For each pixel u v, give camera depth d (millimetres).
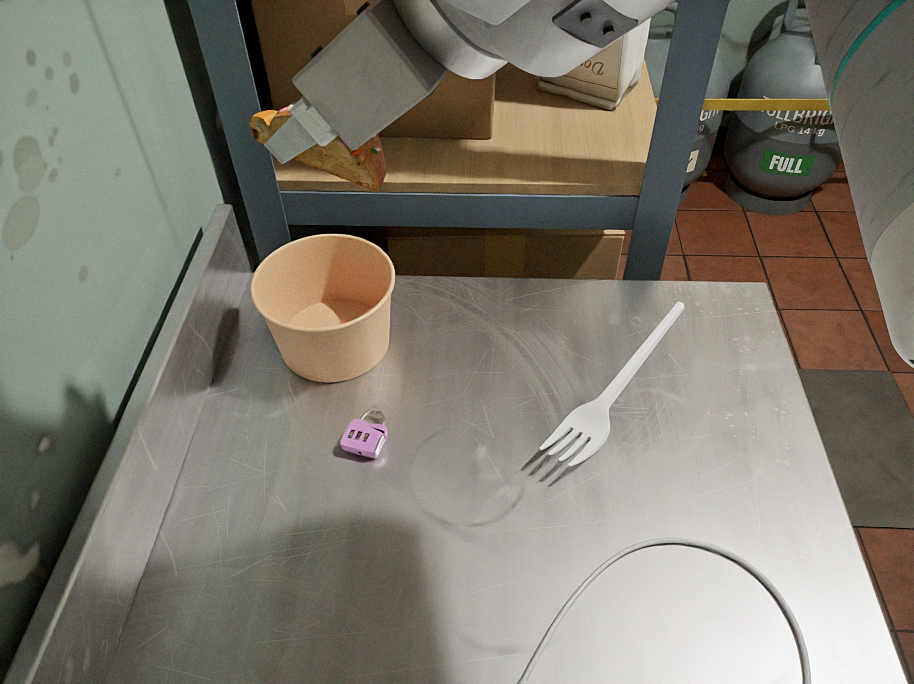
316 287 661
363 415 581
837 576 494
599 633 470
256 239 763
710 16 576
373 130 298
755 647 463
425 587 493
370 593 491
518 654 462
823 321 1872
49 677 398
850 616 475
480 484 546
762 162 2034
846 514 525
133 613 485
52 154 447
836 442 1622
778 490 539
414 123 745
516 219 730
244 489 547
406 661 461
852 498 1527
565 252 889
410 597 489
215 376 623
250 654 466
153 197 580
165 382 528
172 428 542
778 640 466
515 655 462
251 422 589
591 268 907
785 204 2140
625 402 596
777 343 637
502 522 525
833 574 495
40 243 437
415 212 730
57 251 454
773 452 561
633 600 485
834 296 1933
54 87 448
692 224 2148
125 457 474
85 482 492
